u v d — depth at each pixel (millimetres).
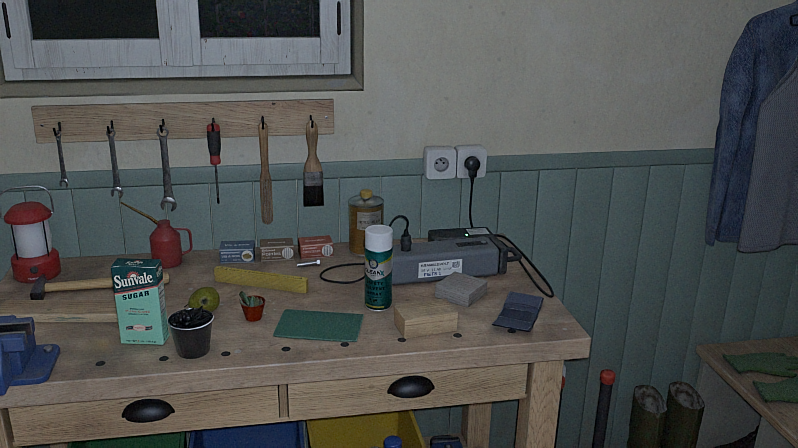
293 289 1779
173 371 1455
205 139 1913
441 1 1897
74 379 1422
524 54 1988
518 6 1939
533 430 1724
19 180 1854
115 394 1444
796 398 2115
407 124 1996
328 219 2044
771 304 2436
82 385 1425
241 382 1486
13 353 1390
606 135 2116
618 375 2423
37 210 1763
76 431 1520
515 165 2089
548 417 1718
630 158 2147
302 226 2037
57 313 1619
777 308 2447
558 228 2186
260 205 1994
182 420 1556
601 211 2193
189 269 1886
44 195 1879
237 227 2004
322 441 2137
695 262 2320
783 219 2002
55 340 1553
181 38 1946
